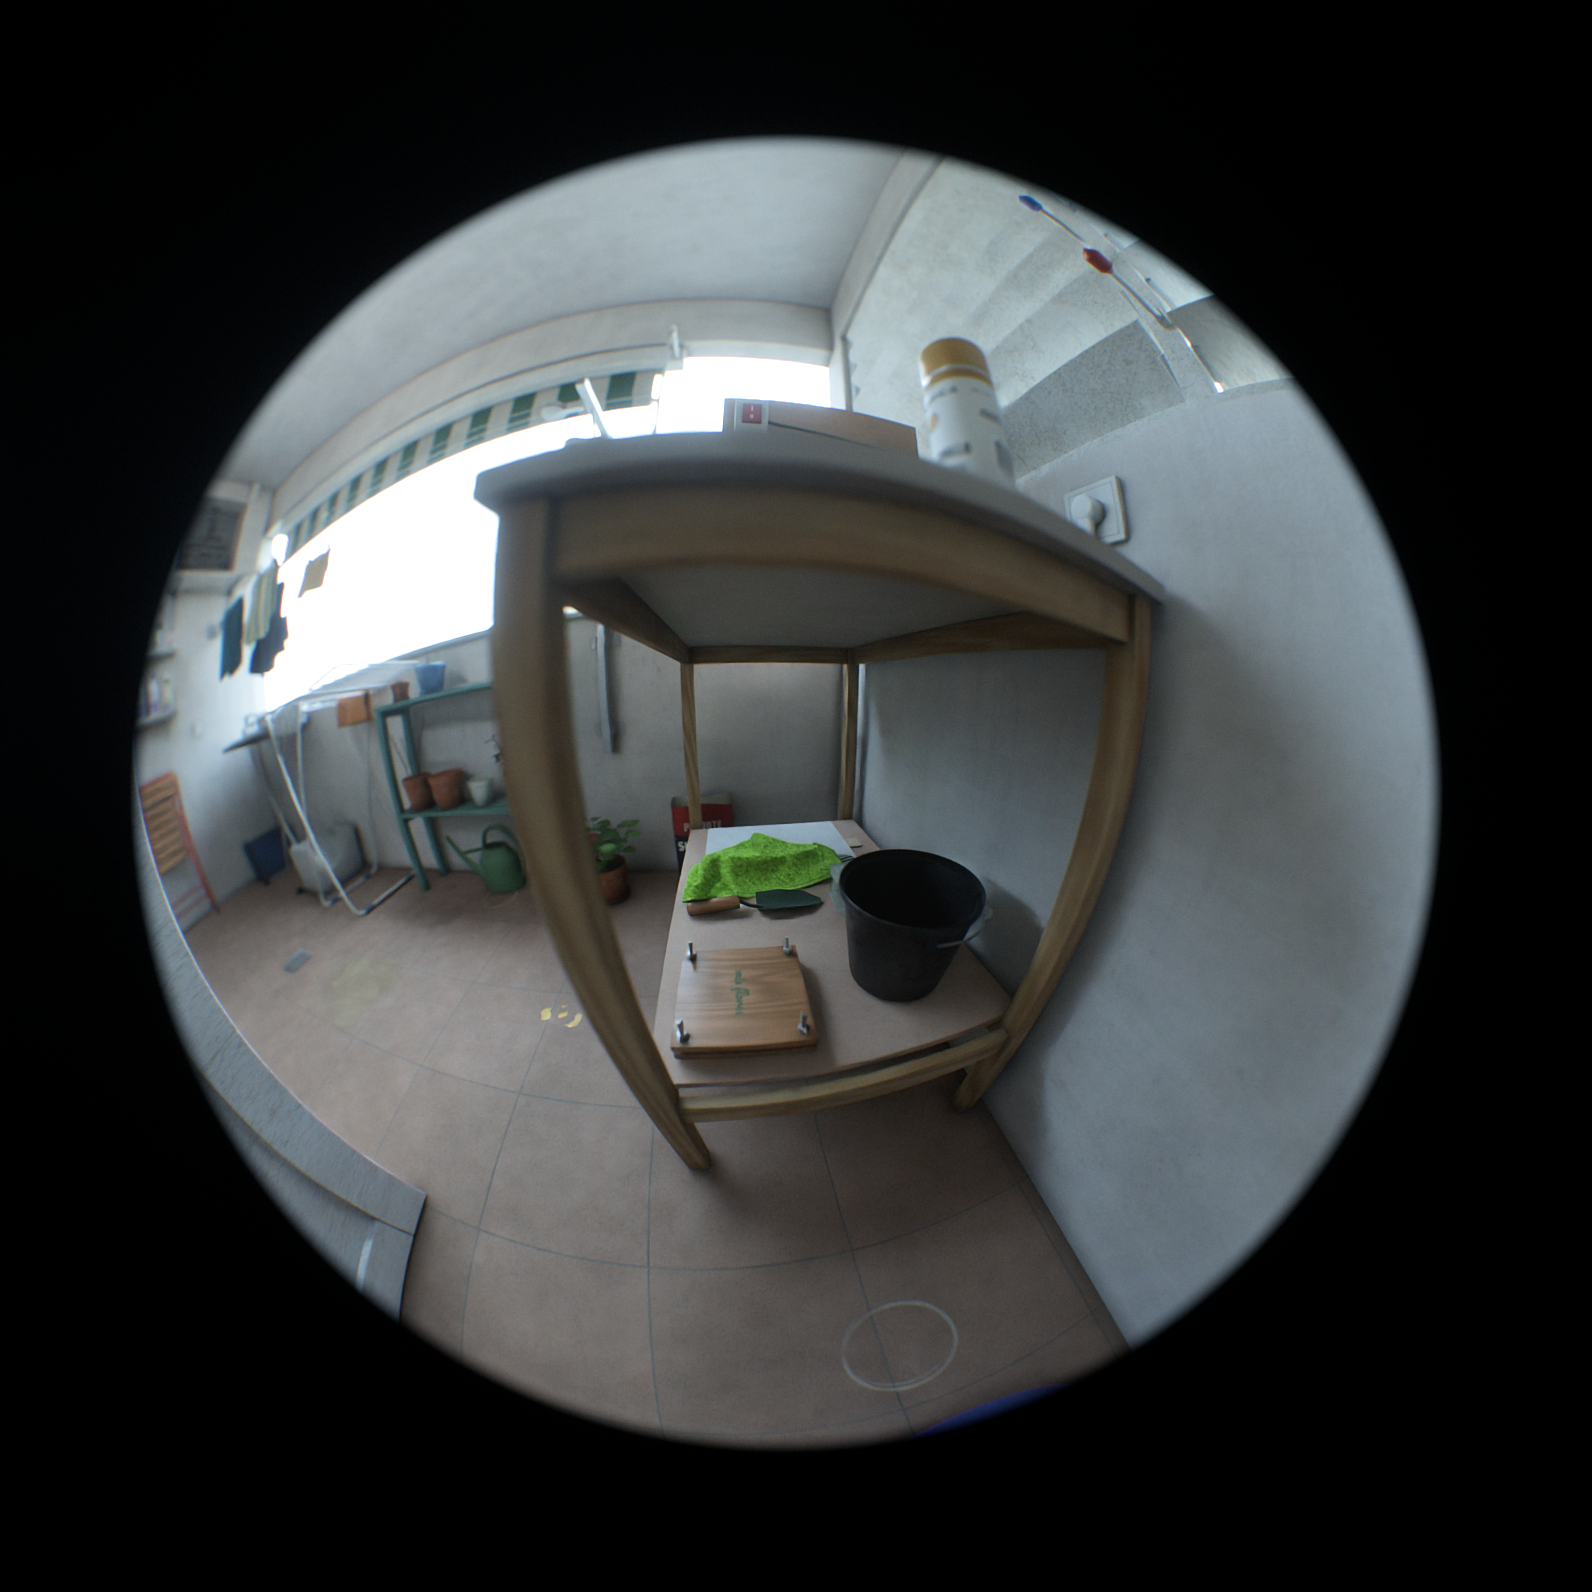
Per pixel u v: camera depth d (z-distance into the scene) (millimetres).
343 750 873
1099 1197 148
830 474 137
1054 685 370
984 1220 232
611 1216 250
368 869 1021
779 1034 365
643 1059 243
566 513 129
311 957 426
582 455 105
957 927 363
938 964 403
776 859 789
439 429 563
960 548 170
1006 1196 259
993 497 142
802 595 402
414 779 880
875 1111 471
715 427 113
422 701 835
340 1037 291
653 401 810
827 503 152
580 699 1106
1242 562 94
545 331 459
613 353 632
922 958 390
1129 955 254
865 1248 230
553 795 167
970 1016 398
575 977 205
